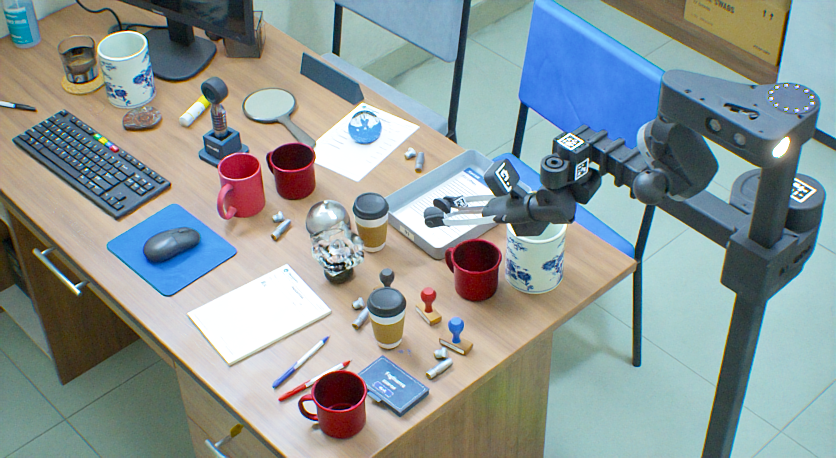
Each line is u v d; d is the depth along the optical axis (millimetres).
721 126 1712
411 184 2556
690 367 3230
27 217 2579
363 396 2117
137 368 3268
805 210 1894
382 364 2250
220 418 2356
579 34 2810
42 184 2639
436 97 4044
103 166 2647
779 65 3981
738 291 1931
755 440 3059
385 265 2447
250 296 2386
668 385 3189
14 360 3295
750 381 3191
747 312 1968
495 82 4093
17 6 2970
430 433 2267
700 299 3397
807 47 3644
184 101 2827
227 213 2536
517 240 2313
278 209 2567
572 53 2847
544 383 2477
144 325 2351
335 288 2407
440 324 2336
